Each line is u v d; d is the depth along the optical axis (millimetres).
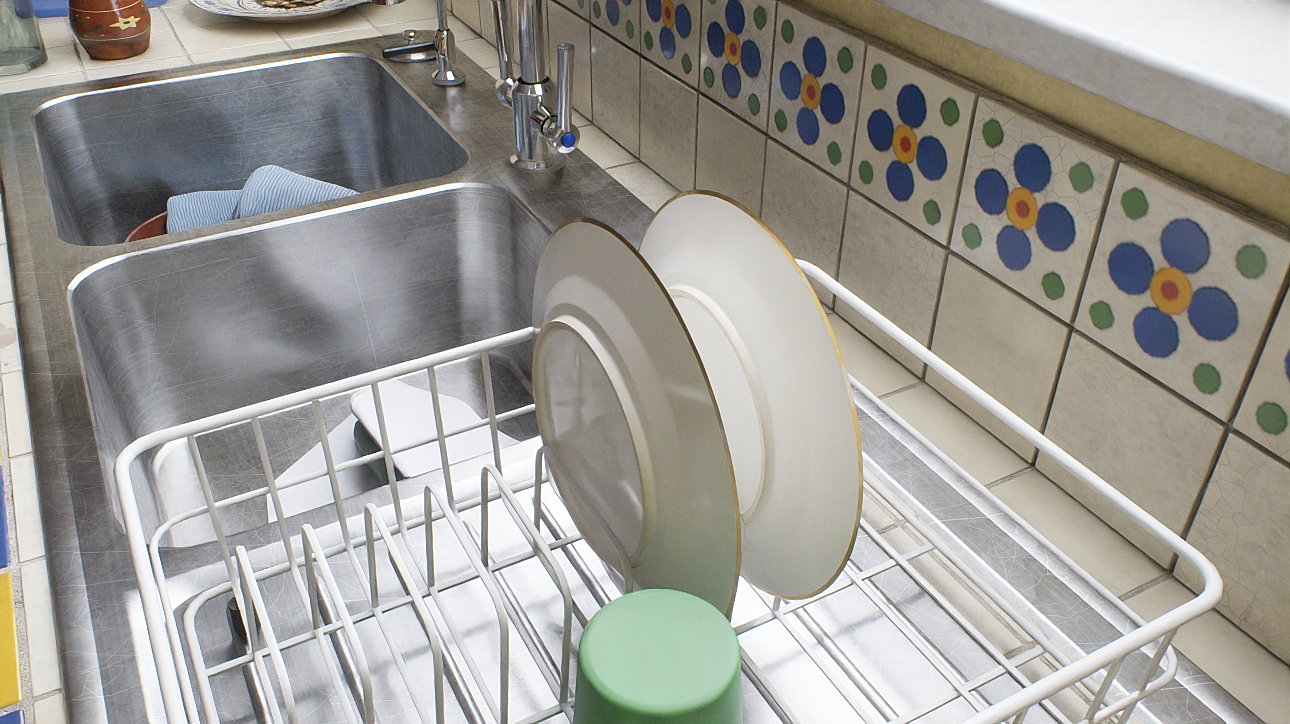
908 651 562
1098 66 536
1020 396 669
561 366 510
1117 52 525
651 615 397
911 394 741
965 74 652
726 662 380
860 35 716
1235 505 551
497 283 1047
